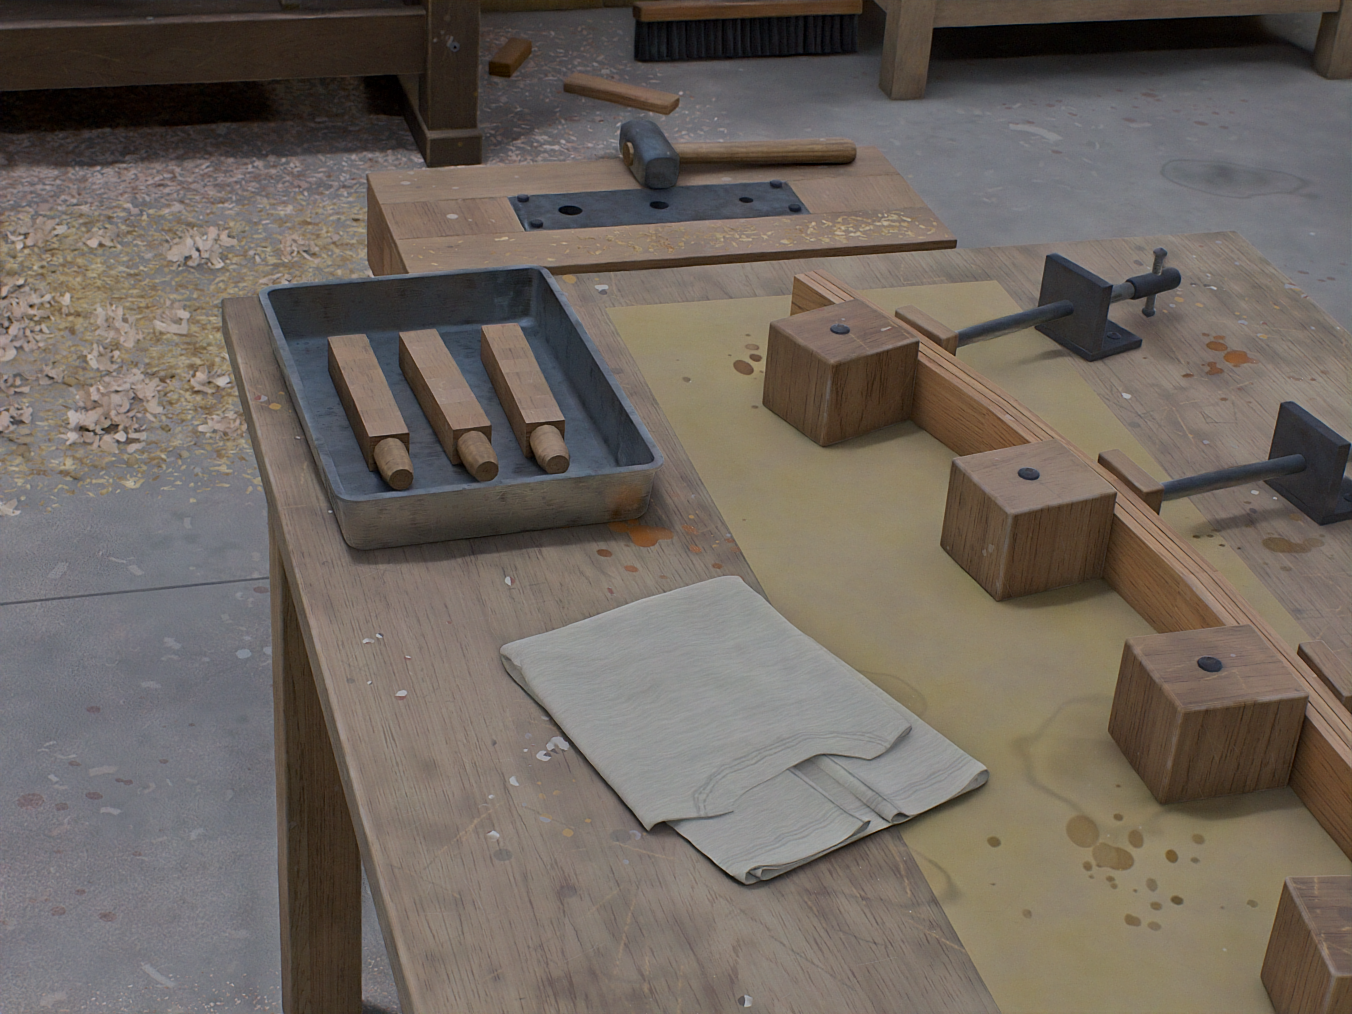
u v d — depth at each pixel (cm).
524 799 144.9
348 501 163.8
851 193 265.9
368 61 408.6
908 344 184.2
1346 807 144.7
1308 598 170.1
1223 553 174.5
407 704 152.4
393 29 406.8
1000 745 152.7
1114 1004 132.7
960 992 132.8
